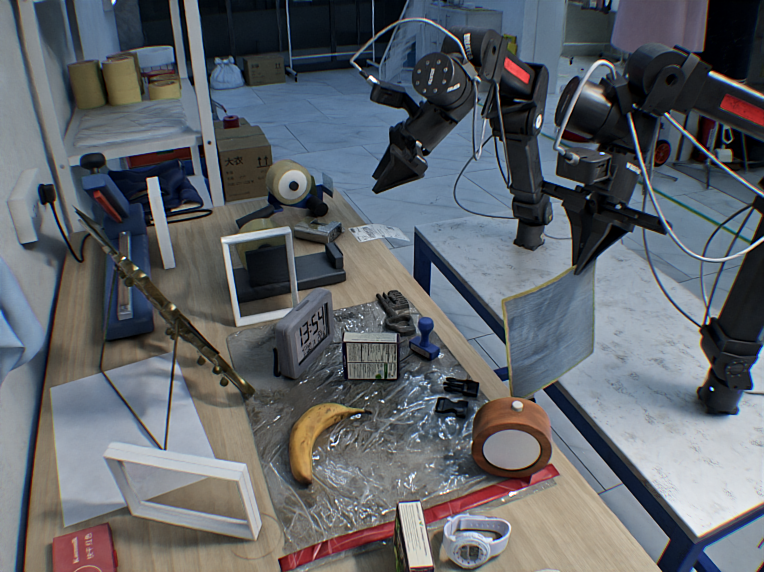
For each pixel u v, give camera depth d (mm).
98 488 714
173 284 1152
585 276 701
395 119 4850
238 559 633
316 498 708
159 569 618
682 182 3632
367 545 650
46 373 914
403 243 2906
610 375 915
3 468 679
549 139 4373
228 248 956
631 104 601
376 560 632
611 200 627
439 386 884
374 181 3629
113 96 1755
